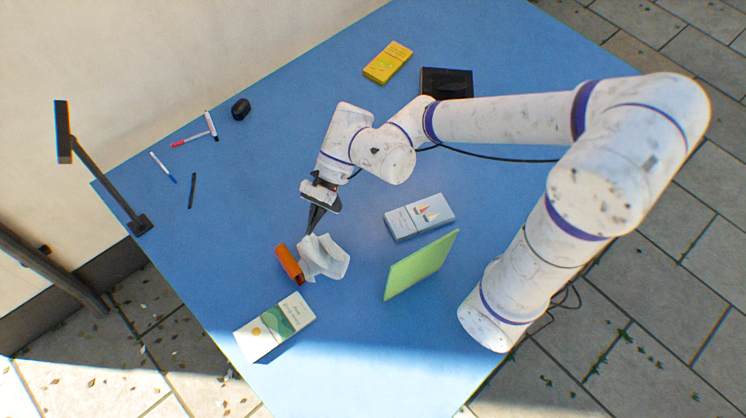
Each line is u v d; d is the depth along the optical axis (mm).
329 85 1810
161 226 1480
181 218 1497
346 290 1407
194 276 1404
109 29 1380
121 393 2007
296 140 1673
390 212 1518
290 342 1323
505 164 1667
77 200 1734
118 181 1552
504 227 1541
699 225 2571
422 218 1513
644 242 2501
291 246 1469
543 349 2194
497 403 2065
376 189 1588
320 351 1315
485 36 1993
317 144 1669
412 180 1614
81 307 2171
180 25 1537
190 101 1792
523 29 2028
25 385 2005
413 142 1137
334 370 1292
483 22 2037
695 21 3432
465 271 1457
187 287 1387
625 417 2063
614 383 2132
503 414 2044
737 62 3237
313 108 1750
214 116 1707
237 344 1313
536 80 1880
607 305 2316
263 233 1486
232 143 1652
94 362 2063
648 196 608
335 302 1387
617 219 628
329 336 1337
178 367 2071
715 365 2196
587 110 763
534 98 877
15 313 1897
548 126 841
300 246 1348
